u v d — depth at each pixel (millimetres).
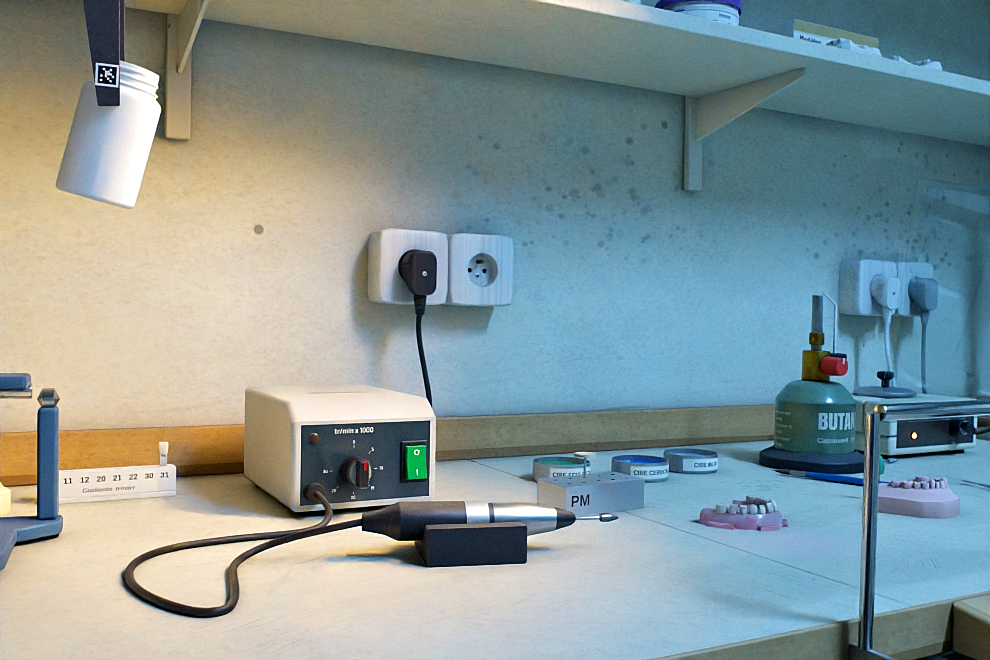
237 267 980
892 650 548
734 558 668
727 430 1281
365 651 471
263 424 842
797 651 511
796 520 798
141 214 934
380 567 627
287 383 1008
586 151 1180
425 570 622
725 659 487
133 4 898
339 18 934
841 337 1402
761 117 1316
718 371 1290
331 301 1029
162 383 947
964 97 1201
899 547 707
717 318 1287
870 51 1132
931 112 1293
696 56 1045
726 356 1296
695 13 1084
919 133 1440
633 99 1212
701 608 551
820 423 1056
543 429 1143
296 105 1005
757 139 1314
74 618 509
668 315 1247
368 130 1044
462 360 1106
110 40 552
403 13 915
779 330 1342
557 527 672
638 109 1216
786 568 643
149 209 937
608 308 1202
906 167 1461
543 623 520
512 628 510
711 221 1278
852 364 1414
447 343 1096
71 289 905
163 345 947
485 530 637
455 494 885
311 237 1017
